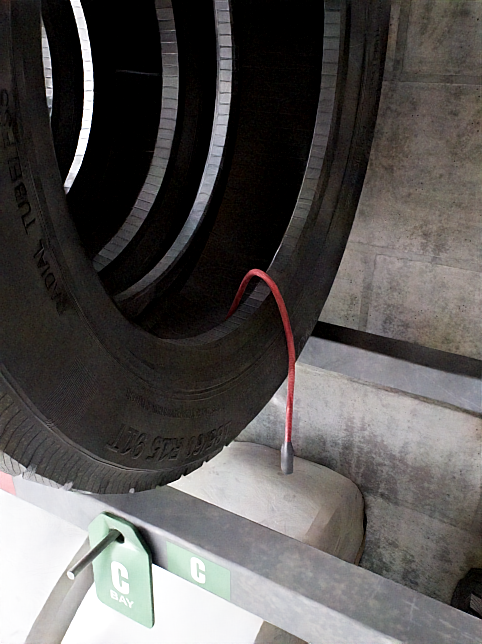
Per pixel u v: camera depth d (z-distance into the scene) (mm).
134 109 762
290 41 644
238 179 701
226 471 688
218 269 682
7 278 213
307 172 574
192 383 388
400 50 676
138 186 768
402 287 801
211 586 380
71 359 256
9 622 569
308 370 943
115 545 406
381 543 1035
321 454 1010
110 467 314
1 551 612
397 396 883
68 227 266
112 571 420
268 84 674
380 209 767
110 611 551
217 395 423
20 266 217
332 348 612
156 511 398
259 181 697
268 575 354
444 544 966
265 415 1034
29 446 261
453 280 762
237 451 755
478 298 757
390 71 690
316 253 570
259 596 359
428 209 737
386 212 765
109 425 294
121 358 307
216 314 645
